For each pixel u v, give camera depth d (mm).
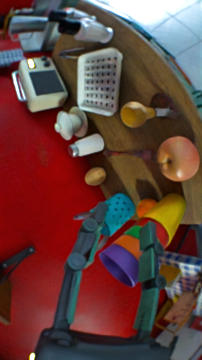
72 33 144
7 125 373
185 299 462
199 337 330
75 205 476
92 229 119
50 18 116
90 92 315
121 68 227
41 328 291
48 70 350
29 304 310
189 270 461
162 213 224
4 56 287
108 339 51
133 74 218
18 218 367
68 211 459
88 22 124
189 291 498
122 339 53
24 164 399
